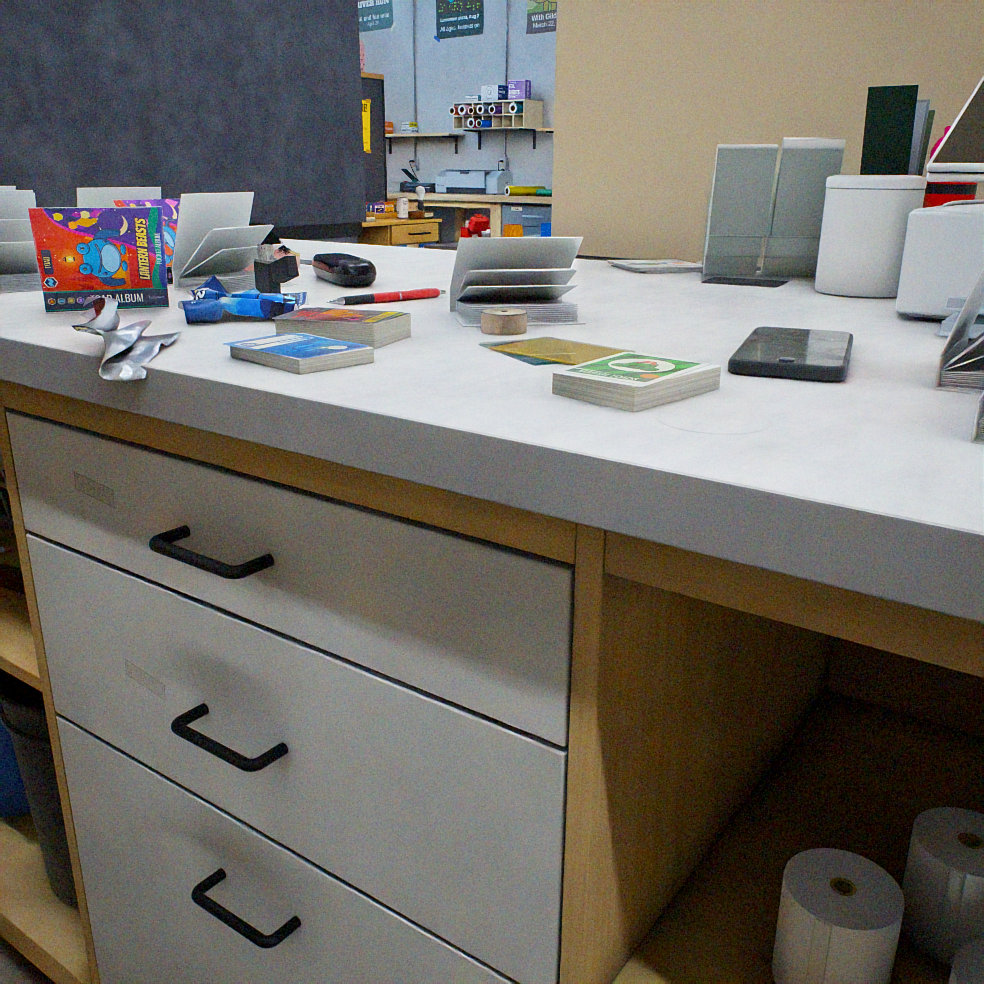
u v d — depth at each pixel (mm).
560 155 1514
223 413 617
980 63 1152
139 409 672
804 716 957
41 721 1102
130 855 946
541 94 6957
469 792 624
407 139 7779
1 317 854
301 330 733
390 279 1158
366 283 1080
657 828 665
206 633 760
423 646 613
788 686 882
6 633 1064
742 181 1117
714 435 490
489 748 602
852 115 1250
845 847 780
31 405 830
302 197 2184
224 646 750
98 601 850
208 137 1956
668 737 647
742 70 1317
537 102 6903
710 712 711
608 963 638
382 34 7653
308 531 652
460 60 7287
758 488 411
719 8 1313
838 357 638
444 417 522
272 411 587
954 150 821
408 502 587
